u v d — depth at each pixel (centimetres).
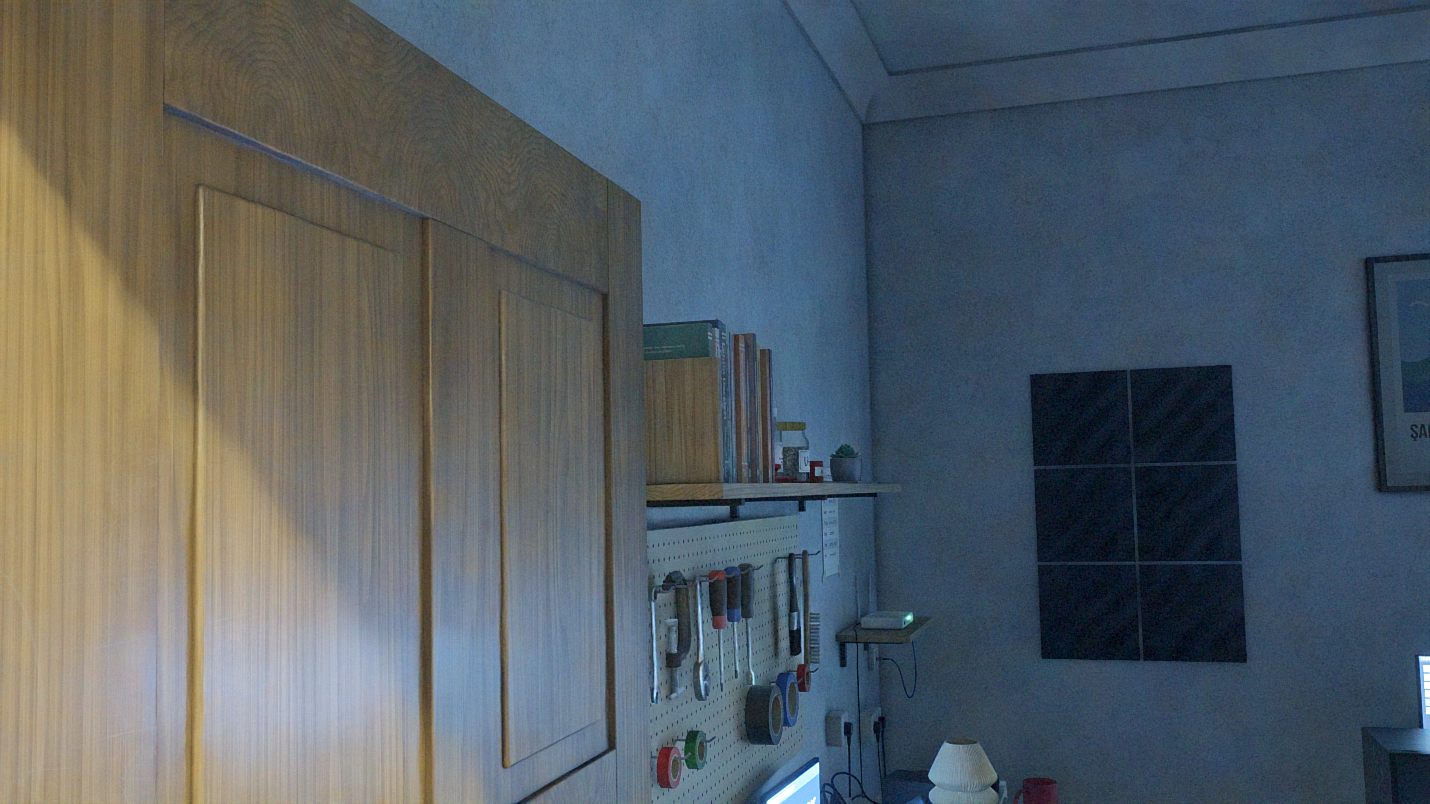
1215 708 372.9
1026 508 393.5
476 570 99.1
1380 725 359.1
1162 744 376.8
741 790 236.0
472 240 100.8
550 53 173.3
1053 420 389.9
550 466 115.3
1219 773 371.4
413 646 90.4
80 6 60.2
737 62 268.2
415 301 92.8
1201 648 372.7
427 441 92.9
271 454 74.0
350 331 83.0
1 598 54.3
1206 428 375.4
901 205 412.0
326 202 81.7
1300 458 370.0
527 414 110.7
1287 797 365.4
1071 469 388.8
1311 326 371.3
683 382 170.7
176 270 67.3
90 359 59.9
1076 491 385.4
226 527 69.7
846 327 375.4
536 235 113.6
